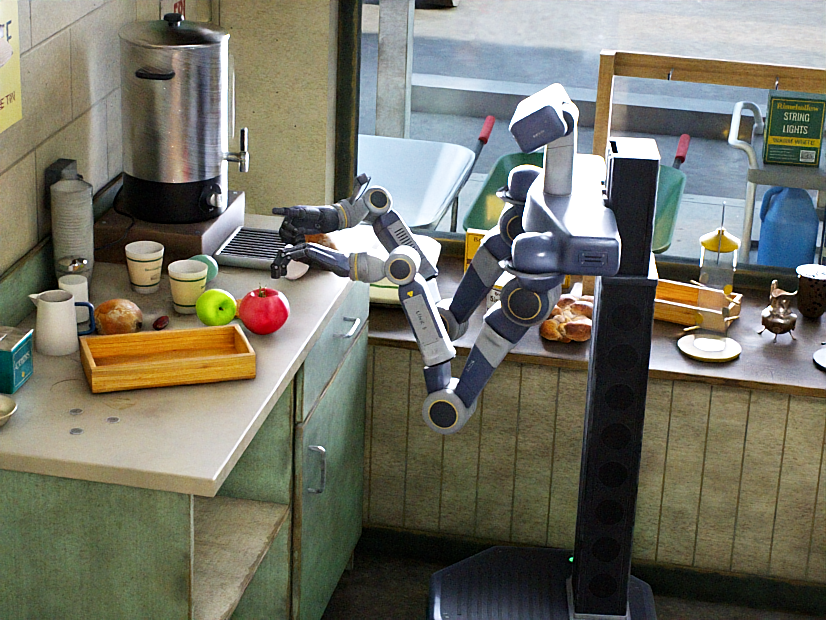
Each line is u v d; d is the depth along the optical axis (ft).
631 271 12.301
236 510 12.833
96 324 12.157
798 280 16.059
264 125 16.186
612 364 12.496
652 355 14.735
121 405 11.226
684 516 14.940
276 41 15.895
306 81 15.968
